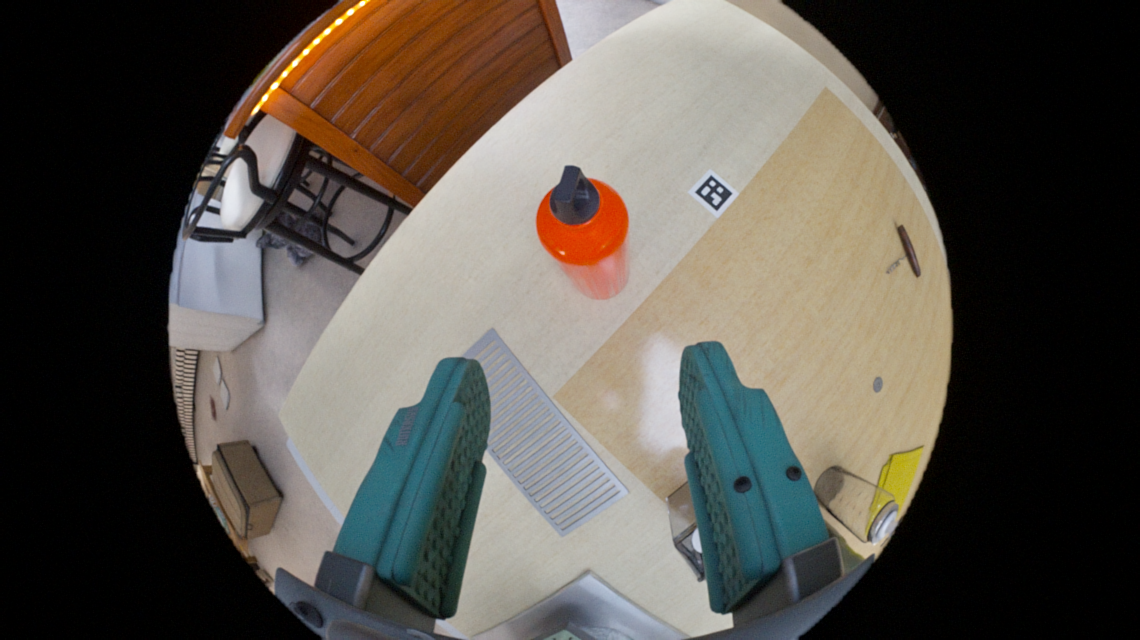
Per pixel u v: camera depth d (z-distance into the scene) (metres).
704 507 0.077
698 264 0.454
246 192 0.551
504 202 0.508
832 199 0.420
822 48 0.713
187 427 1.559
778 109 0.443
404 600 0.051
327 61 0.409
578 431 0.467
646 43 0.490
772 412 0.070
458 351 0.504
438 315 0.513
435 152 0.866
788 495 0.051
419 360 0.514
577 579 0.443
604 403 0.463
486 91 0.821
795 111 0.437
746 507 0.053
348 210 1.426
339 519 0.532
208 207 0.555
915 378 0.366
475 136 0.936
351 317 0.544
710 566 0.063
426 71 0.629
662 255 0.464
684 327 0.452
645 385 0.455
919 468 0.330
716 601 0.054
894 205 0.390
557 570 0.456
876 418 0.383
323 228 1.109
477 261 0.508
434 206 0.529
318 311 1.416
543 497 0.466
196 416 1.754
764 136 0.446
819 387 0.410
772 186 0.440
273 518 1.362
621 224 0.274
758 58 0.452
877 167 0.398
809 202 0.428
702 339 0.446
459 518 0.081
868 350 0.396
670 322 0.455
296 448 0.560
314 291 1.430
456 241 0.517
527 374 0.481
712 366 0.088
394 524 0.056
